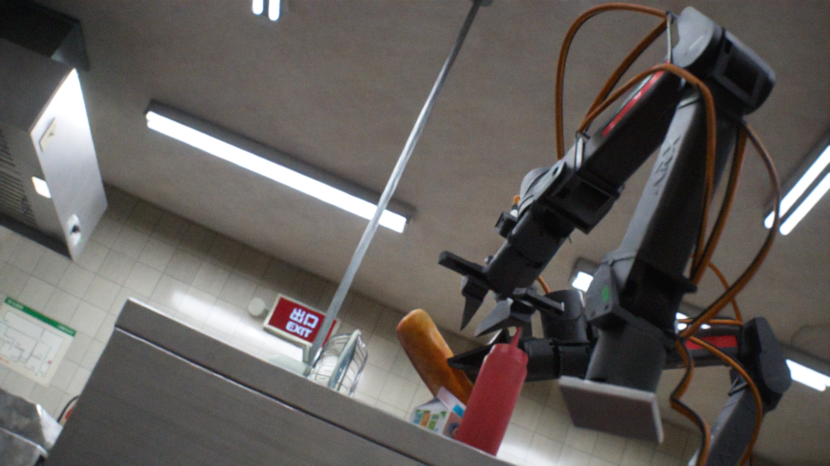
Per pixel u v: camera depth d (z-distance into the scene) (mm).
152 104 4281
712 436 1387
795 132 2955
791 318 3801
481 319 4835
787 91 2828
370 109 3749
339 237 4692
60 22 3993
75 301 4883
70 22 3985
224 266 5076
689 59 957
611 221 3748
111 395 985
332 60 3585
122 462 956
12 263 4925
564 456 4849
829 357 3922
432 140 3763
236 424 990
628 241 911
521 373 1186
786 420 4519
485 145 3661
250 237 5062
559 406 4964
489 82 3356
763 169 3159
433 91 2831
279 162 4235
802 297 3654
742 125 921
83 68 4258
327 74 3667
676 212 897
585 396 812
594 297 877
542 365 1343
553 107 3334
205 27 3704
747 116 2989
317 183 4223
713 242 887
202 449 973
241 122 4175
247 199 4731
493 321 1274
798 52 2684
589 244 3936
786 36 2656
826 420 4371
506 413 1161
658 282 892
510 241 1219
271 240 4997
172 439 974
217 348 1023
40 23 3979
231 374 1013
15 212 4196
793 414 4444
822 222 3248
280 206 4661
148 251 5058
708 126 908
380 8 3252
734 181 904
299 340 4904
